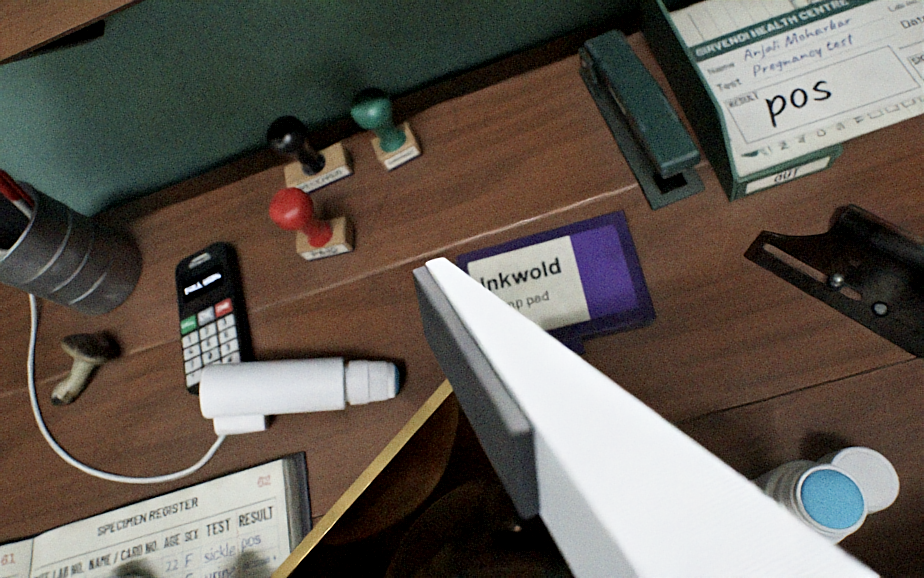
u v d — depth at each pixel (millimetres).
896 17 367
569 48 451
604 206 388
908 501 280
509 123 438
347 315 408
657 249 366
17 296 510
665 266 360
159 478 393
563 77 441
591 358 350
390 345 390
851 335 316
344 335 402
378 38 444
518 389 51
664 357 338
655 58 424
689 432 319
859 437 296
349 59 455
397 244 421
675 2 422
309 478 367
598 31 450
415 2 423
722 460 309
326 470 366
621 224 363
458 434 250
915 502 279
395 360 384
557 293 356
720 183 370
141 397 428
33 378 464
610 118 407
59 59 401
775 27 389
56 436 436
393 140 428
